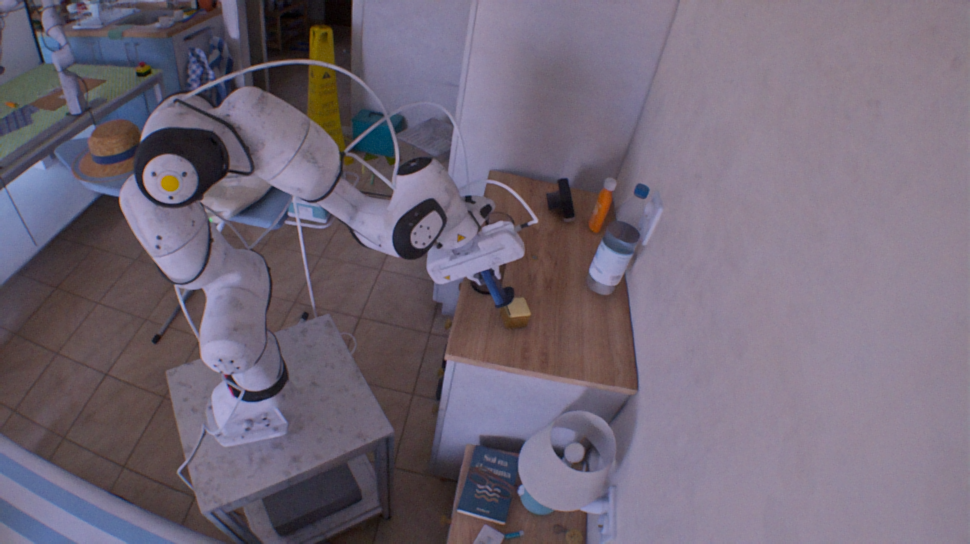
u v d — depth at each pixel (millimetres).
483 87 1433
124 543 818
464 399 1130
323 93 2657
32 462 882
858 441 358
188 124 497
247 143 547
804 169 540
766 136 649
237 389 860
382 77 3006
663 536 692
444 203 800
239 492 823
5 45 2020
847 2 452
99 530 820
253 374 817
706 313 764
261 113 543
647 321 1044
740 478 540
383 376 1894
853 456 358
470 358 1000
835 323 436
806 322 489
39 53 2293
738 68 767
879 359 358
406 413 1783
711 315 744
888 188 380
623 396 1028
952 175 296
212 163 508
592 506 953
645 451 873
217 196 1189
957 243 285
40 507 808
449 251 916
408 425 1746
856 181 433
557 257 1292
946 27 298
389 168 3062
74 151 1326
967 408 247
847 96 456
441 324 2148
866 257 403
